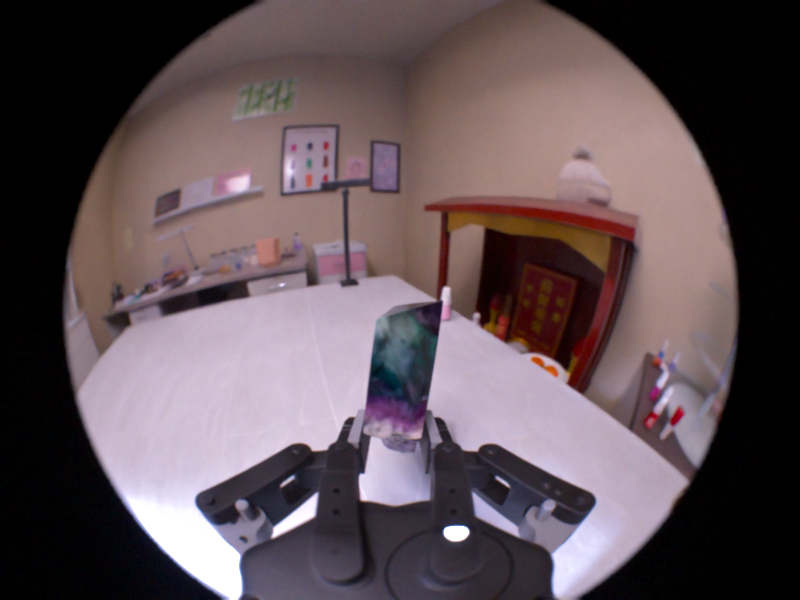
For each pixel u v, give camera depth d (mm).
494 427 228
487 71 605
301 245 1422
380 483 167
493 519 119
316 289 707
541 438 198
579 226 296
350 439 86
